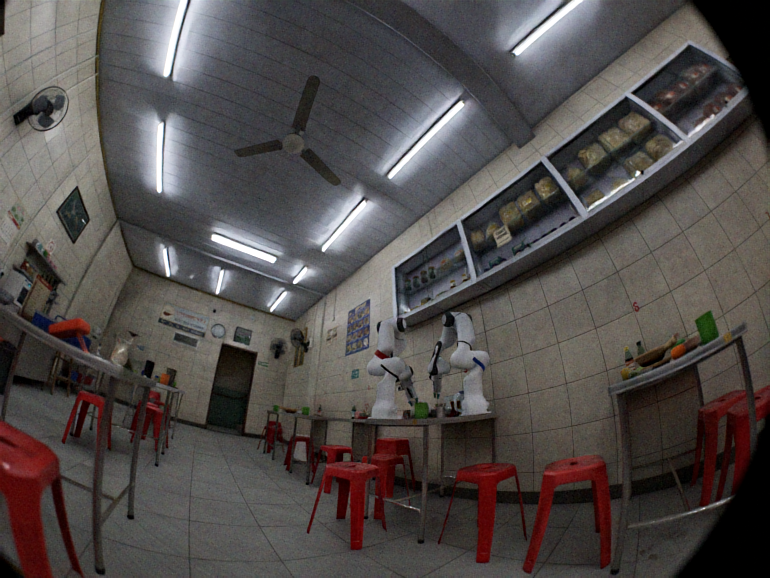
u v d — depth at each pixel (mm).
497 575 399
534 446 1186
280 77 1833
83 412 1132
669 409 484
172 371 2062
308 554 701
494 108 1764
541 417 1244
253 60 1658
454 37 1375
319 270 4656
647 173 741
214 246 4177
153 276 5171
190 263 4722
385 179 2854
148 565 299
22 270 1187
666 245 725
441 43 1361
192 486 1215
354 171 2788
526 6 911
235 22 1304
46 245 1665
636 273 921
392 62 1676
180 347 4929
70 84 1009
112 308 4225
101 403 1148
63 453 663
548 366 1353
